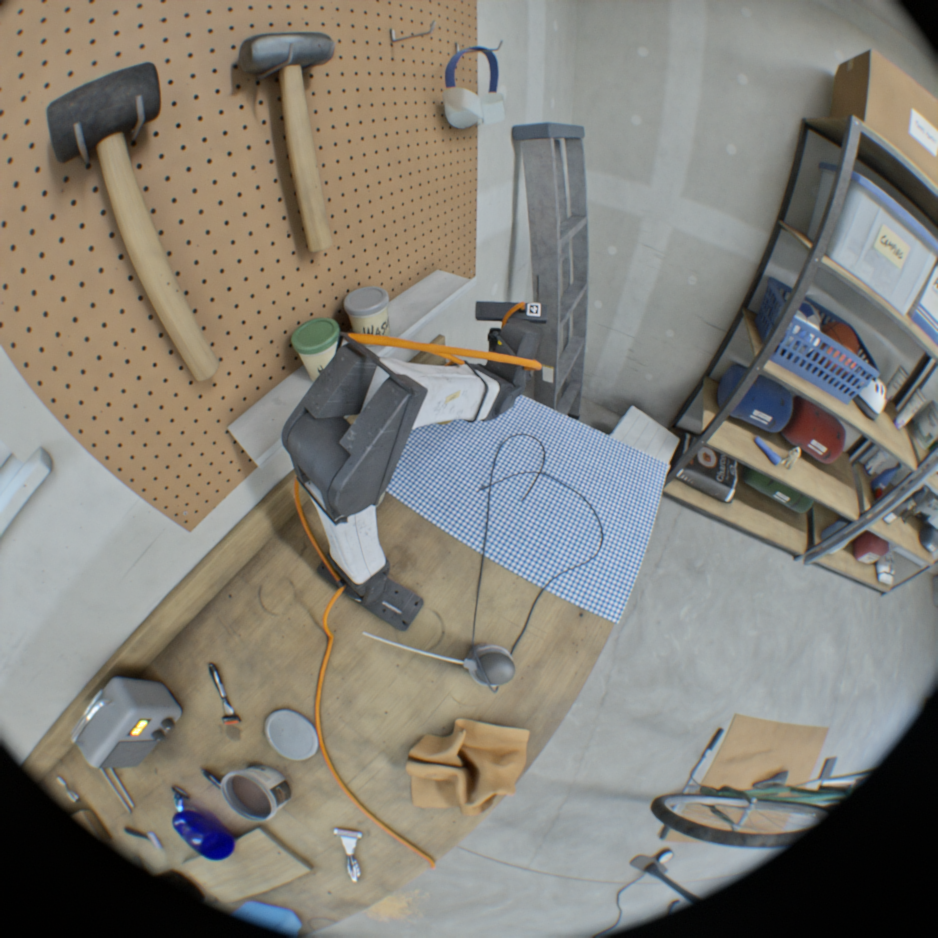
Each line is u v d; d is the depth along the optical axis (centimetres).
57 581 16.0
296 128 27.1
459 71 46.1
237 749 21.8
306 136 28.5
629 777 46.1
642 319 143.7
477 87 52.2
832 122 29.2
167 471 31.9
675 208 104.0
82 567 20.6
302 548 53.4
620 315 150.4
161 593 34.2
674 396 154.5
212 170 24.8
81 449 21.4
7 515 9.6
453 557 53.2
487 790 18.4
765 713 42.2
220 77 19.3
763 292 95.5
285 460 54.9
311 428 25.5
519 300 131.3
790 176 61.6
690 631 90.6
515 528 56.7
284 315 41.9
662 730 59.4
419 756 24.7
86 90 7.1
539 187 80.9
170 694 24.5
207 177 24.7
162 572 34.4
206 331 32.3
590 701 78.4
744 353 115.2
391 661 39.3
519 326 46.8
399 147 45.4
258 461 34.8
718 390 122.4
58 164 10.1
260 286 36.8
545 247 91.0
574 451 68.3
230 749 21.3
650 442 132.0
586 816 35.3
